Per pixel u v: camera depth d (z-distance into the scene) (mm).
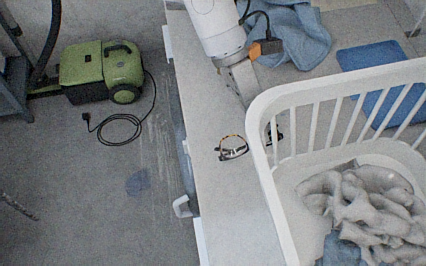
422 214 594
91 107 1954
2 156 1826
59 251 1589
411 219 574
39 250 1594
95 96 1890
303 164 741
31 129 1898
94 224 1642
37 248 1598
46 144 1851
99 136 1865
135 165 1779
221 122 815
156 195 1700
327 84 572
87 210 1675
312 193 668
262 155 514
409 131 790
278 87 572
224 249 681
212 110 832
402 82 605
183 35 948
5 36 1882
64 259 1572
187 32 952
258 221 704
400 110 813
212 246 684
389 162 750
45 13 1810
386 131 791
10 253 1591
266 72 880
